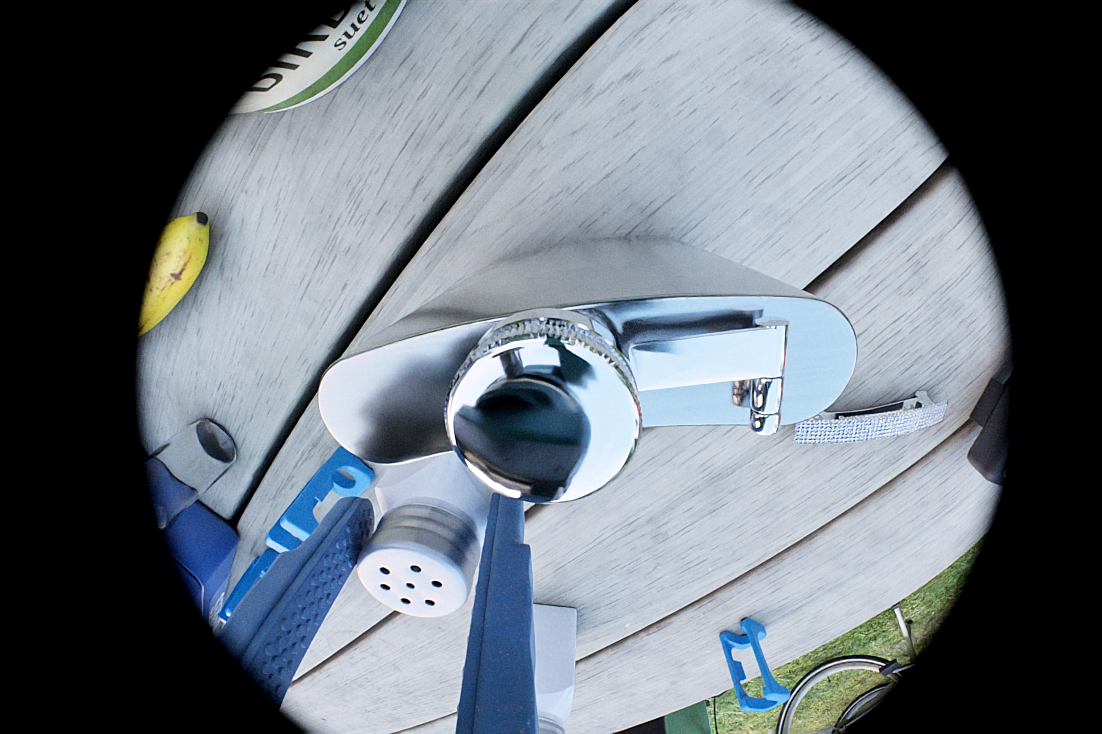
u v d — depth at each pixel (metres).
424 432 0.068
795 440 0.194
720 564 0.248
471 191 0.157
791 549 0.246
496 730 0.058
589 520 0.234
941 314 0.170
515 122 0.162
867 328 0.176
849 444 0.204
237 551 0.268
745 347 0.052
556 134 0.147
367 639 0.311
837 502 0.223
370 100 0.141
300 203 0.159
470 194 0.158
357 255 0.169
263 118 0.142
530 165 0.152
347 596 0.281
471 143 0.149
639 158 0.149
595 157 0.150
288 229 0.164
